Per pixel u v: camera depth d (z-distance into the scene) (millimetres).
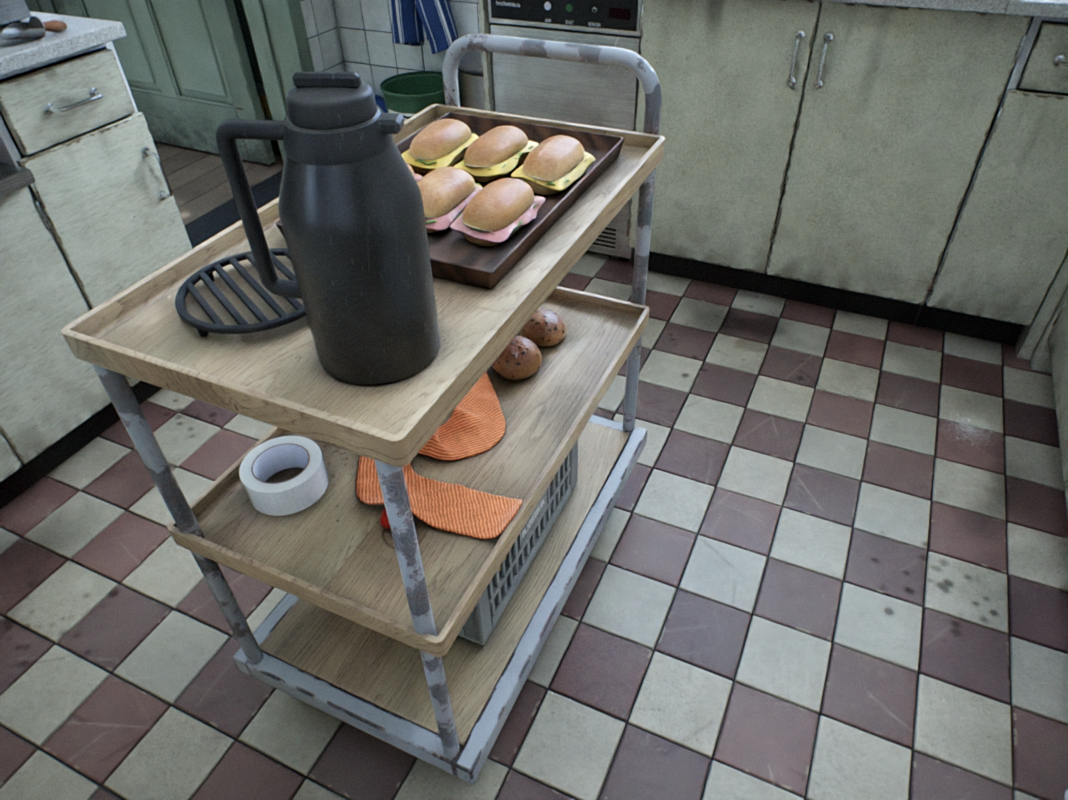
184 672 1391
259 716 1322
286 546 984
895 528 1622
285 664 1188
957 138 1808
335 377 736
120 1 3055
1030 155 1765
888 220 1994
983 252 1941
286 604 1275
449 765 1070
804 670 1369
